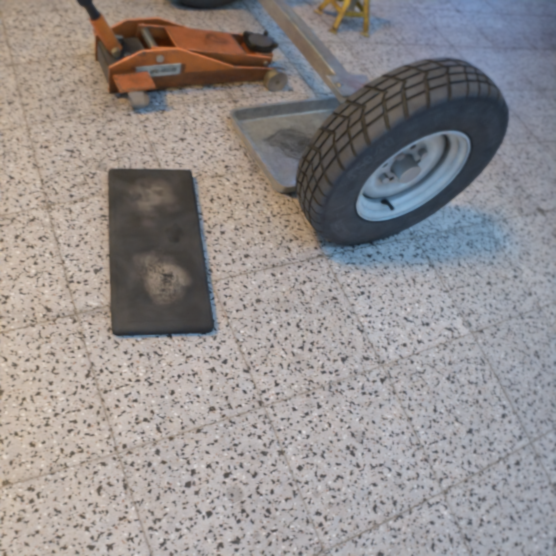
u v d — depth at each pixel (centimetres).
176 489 84.4
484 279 118.7
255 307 103.3
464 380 103.8
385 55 162.0
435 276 115.9
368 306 108.2
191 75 127.2
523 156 149.1
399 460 93.0
